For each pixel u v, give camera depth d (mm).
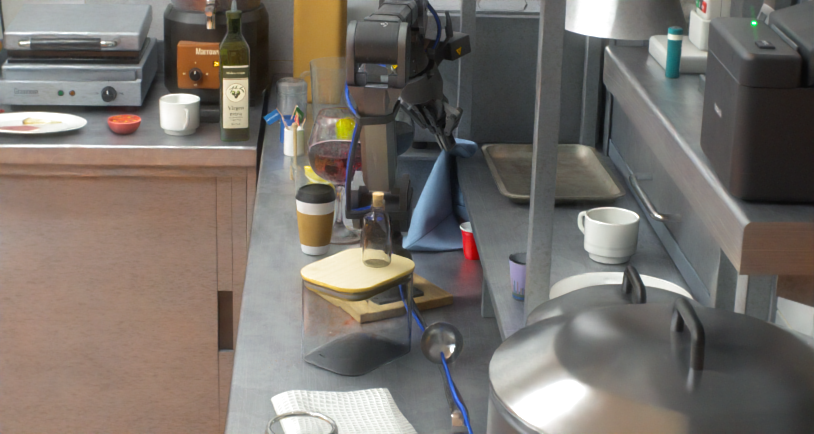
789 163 1113
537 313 1672
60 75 3308
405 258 2161
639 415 1194
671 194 2228
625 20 1792
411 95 2493
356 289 2047
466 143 2679
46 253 3226
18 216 3198
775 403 1209
